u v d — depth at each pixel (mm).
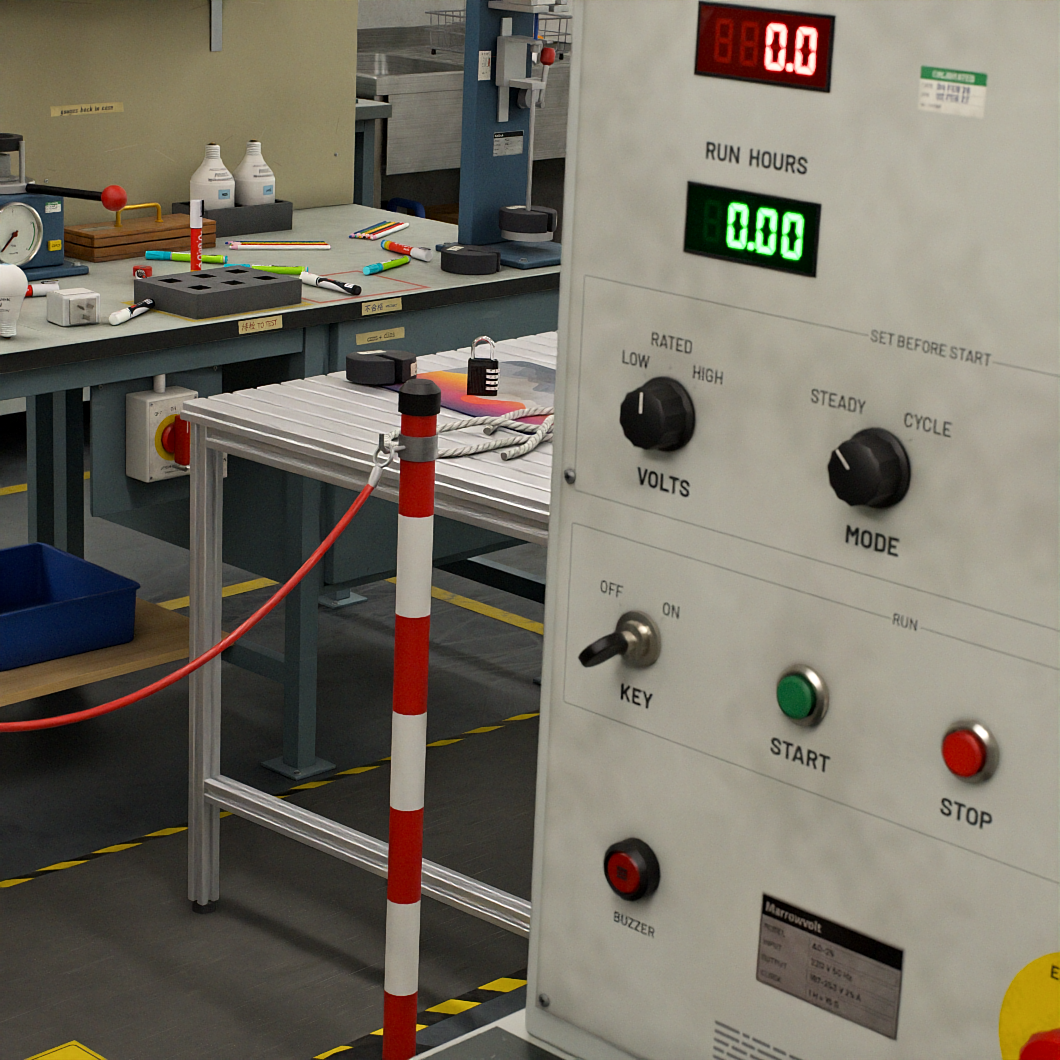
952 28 1131
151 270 4136
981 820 1196
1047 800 1167
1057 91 1099
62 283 4049
